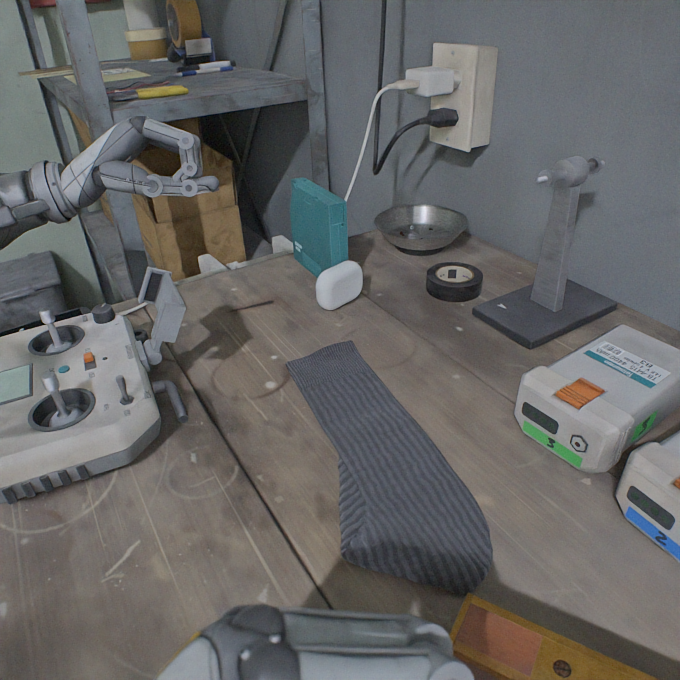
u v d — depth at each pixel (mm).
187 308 593
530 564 317
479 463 386
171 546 338
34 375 420
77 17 706
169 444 416
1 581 320
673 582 301
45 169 536
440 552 309
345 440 400
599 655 230
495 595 302
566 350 498
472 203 727
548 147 593
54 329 455
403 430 406
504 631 242
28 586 317
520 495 361
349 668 137
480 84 617
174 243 1165
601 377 389
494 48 604
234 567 324
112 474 392
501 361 488
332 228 569
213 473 389
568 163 458
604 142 534
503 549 327
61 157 1524
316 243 610
